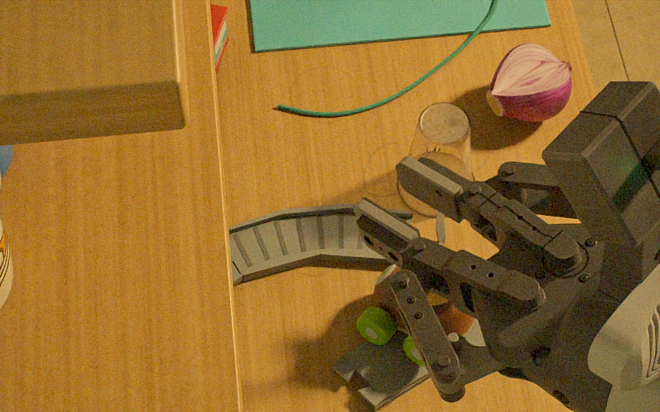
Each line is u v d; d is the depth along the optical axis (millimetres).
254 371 1075
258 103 1214
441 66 1232
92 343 594
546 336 554
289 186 1167
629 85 457
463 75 1230
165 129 312
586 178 443
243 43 1251
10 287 604
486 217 603
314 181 1170
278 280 1118
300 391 1066
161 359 590
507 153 1184
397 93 1214
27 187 637
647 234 455
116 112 304
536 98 1150
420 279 591
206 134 653
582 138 446
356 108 1211
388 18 1260
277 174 1174
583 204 457
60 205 632
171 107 305
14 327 598
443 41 1251
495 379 1070
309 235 1135
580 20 2029
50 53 302
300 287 1115
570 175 450
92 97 298
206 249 619
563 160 446
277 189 1166
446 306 1046
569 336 532
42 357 591
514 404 1059
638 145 449
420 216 1151
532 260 579
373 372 1061
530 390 1065
